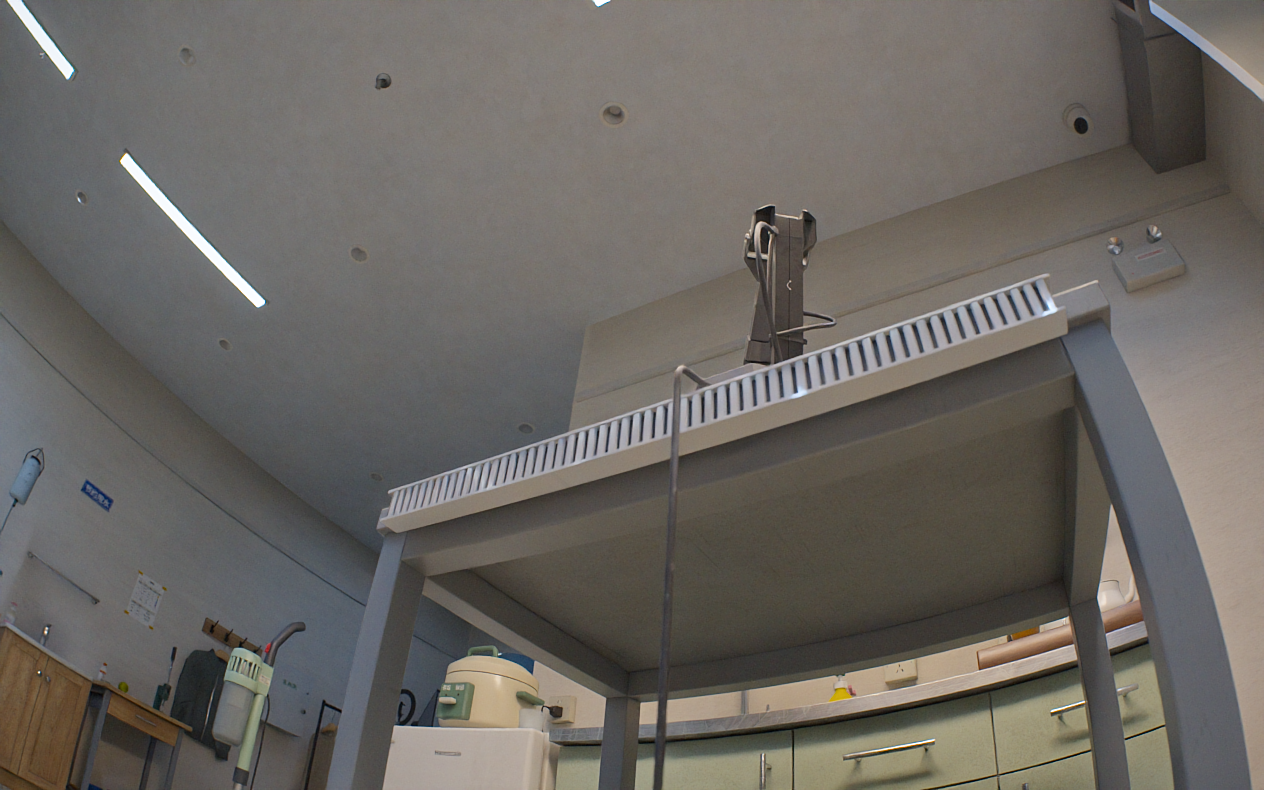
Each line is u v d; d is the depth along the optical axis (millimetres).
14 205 2692
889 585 850
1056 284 2061
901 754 1044
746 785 1149
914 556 789
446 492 744
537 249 2961
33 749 1982
